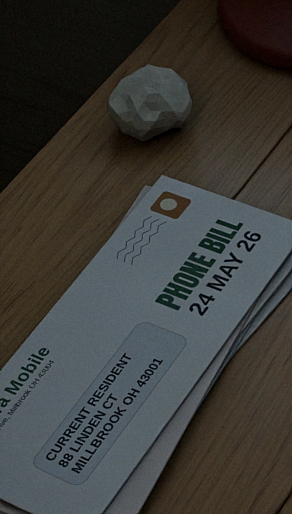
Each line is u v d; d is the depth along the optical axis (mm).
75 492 749
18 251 885
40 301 856
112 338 816
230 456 769
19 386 799
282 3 987
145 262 852
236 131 938
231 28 986
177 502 753
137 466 759
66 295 841
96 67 1426
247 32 978
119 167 926
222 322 816
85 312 831
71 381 798
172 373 795
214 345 805
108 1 1341
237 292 830
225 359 807
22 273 872
